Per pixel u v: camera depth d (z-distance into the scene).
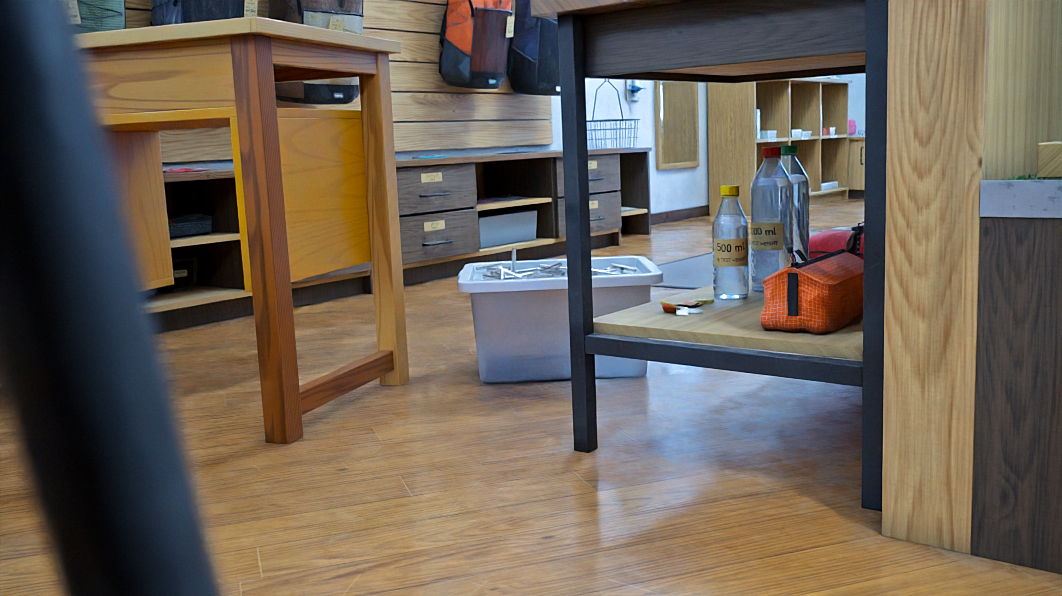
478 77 4.218
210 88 1.704
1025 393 1.126
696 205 6.194
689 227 5.559
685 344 1.510
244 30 1.635
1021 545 1.153
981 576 1.134
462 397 2.039
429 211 3.721
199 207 3.243
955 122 1.130
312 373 2.319
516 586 1.161
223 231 3.178
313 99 3.512
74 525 0.120
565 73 1.556
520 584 1.165
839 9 1.307
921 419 1.205
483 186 4.567
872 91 1.262
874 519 1.312
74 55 0.117
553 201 4.345
